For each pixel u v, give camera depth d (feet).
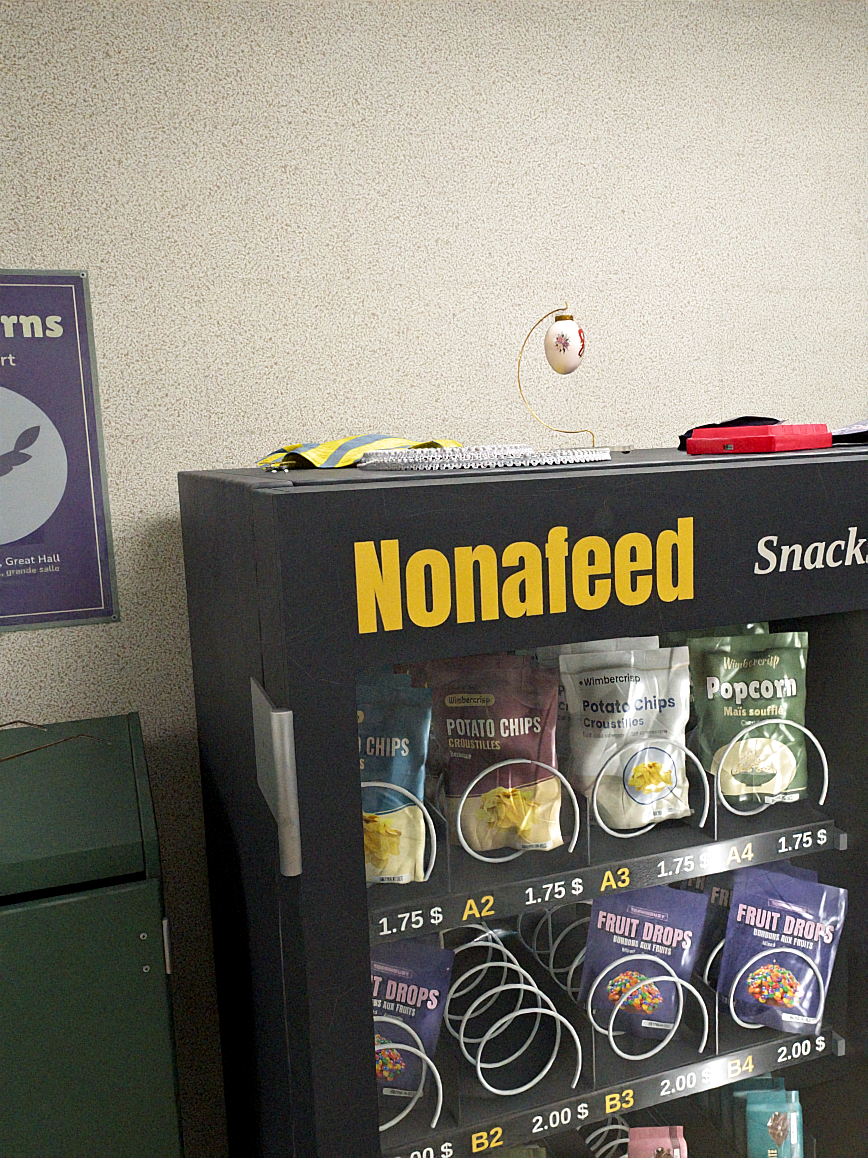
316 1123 1.967
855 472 2.212
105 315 4.029
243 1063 3.378
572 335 3.597
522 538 1.962
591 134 4.632
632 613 2.066
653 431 4.933
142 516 4.171
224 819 3.304
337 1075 1.970
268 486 2.110
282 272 4.241
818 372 5.216
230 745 2.921
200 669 3.723
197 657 3.809
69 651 4.140
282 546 1.804
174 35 3.992
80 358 4.010
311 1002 1.932
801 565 2.195
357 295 4.360
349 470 2.843
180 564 4.247
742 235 4.965
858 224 5.184
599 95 4.622
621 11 4.608
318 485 2.123
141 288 4.061
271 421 4.301
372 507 1.852
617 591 2.047
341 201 4.290
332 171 4.260
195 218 4.099
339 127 4.250
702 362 4.977
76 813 2.990
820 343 5.198
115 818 2.934
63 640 4.127
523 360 4.656
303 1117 2.123
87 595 4.128
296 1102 2.207
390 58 4.283
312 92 4.193
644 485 2.039
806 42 4.950
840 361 5.253
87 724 3.985
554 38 4.516
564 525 1.989
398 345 4.448
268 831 2.278
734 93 4.853
